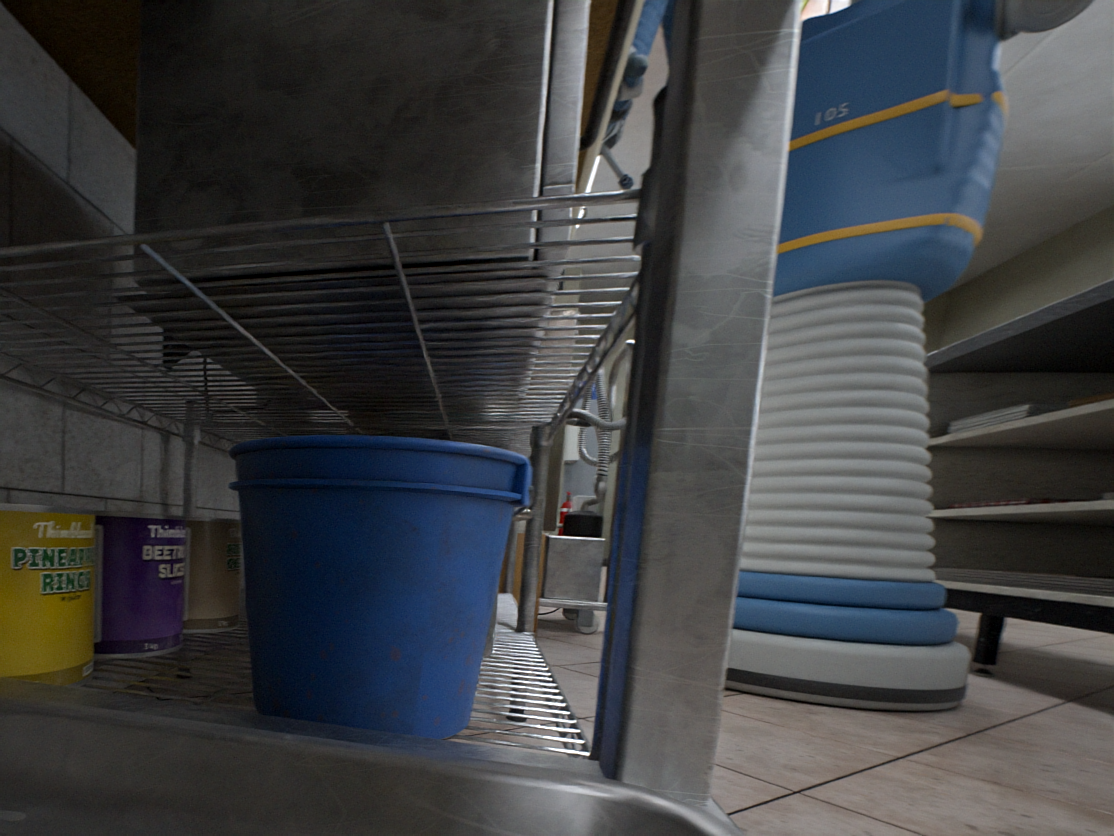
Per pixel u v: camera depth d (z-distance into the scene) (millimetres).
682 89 190
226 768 174
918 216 1106
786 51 178
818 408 1209
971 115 1083
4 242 708
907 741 954
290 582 416
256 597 449
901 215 1122
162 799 175
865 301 1184
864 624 1128
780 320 1267
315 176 442
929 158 1101
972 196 1091
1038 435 1534
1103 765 875
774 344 1276
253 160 454
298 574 411
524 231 407
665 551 199
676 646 201
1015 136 3929
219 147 460
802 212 1223
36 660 486
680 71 194
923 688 1111
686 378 193
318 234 446
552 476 1679
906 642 1130
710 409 192
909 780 785
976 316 5915
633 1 457
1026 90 3529
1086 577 1334
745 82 181
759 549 1247
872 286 1186
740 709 1102
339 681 413
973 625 2783
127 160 922
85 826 166
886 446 1161
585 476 6617
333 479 380
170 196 475
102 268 888
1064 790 771
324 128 438
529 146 402
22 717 191
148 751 180
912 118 1116
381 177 430
